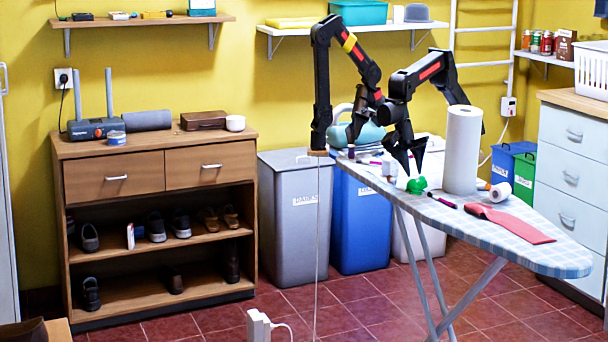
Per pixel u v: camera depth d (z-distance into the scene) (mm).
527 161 4367
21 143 3552
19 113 3520
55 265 3742
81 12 3548
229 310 3709
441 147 4193
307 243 3941
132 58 3697
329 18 2733
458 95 2582
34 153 3587
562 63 4219
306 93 4153
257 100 4034
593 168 3568
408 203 2288
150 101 3780
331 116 2742
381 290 3941
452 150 2333
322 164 3862
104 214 3777
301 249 3933
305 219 3900
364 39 4242
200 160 3507
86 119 3501
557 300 3859
